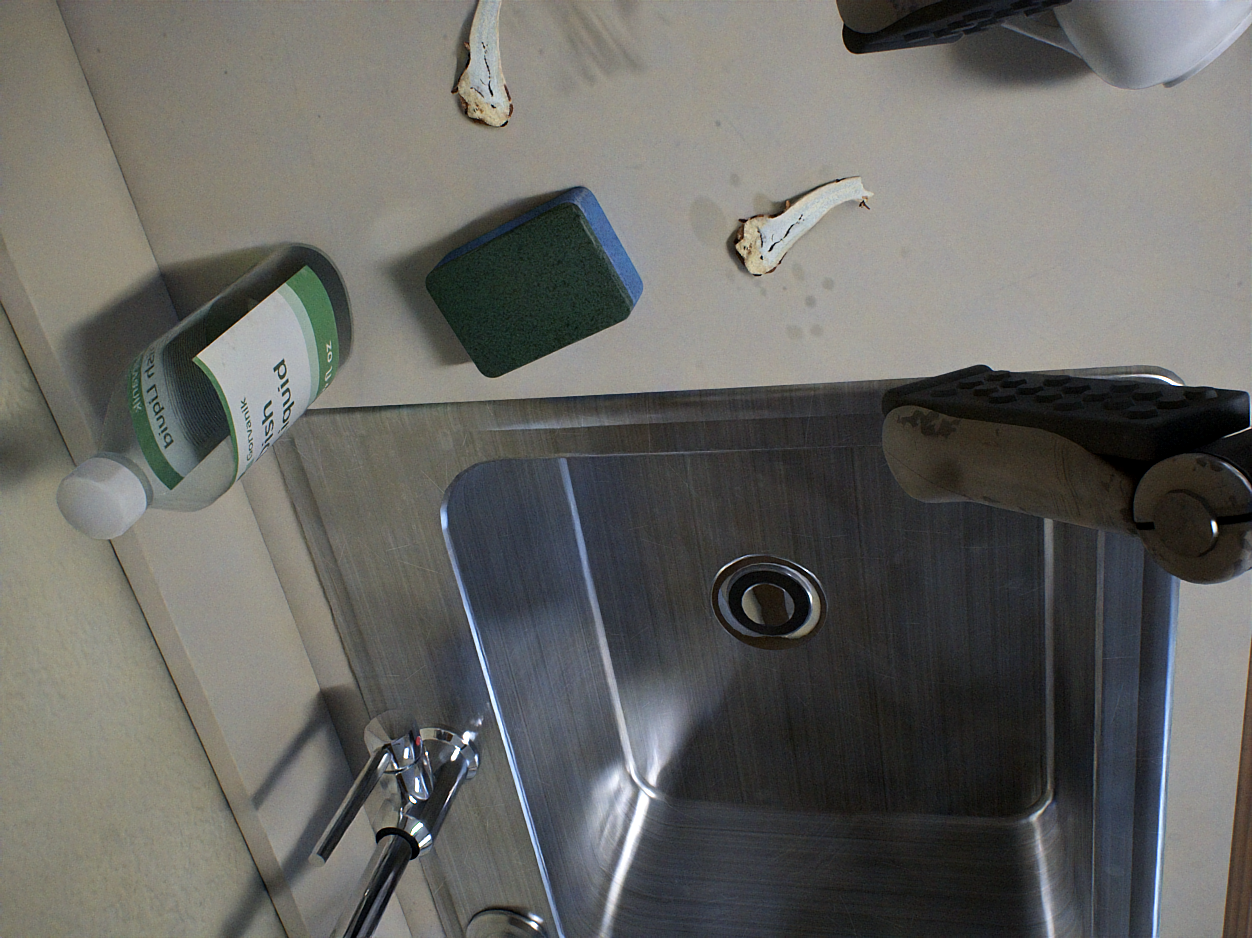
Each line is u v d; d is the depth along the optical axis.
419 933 0.962
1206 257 0.554
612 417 0.668
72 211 0.630
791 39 0.548
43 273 0.610
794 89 0.559
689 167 0.589
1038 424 0.122
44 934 0.623
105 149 0.656
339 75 0.609
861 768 0.989
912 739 0.960
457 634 0.783
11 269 0.594
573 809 0.936
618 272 0.602
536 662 0.869
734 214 0.596
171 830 0.721
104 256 0.652
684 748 1.026
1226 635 0.651
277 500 0.764
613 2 0.559
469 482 0.765
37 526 0.627
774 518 0.884
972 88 0.541
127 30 0.624
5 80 0.590
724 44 0.556
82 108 0.640
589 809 0.968
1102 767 0.713
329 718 0.854
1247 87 0.515
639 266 0.622
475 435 0.699
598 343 0.651
